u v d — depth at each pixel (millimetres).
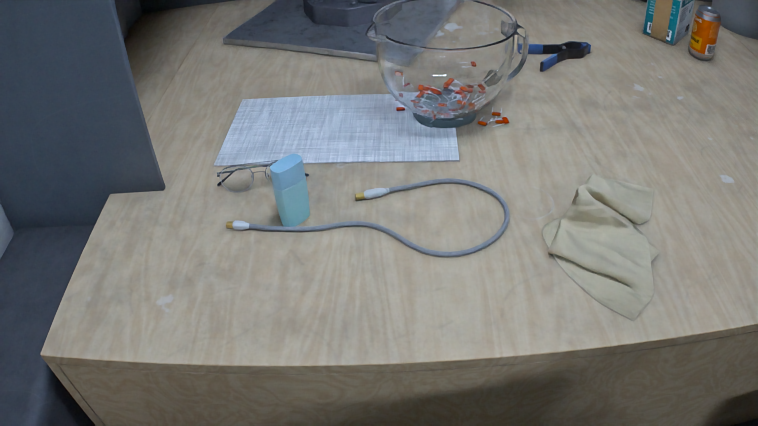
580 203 723
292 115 1000
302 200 768
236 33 1275
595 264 687
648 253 703
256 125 982
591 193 739
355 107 1010
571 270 698
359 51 1156
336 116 990
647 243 714
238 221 779
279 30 1268
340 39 1207
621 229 728
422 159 884
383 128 955
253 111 1019
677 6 1152
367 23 1265
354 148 914
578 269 698
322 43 1196
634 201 792
